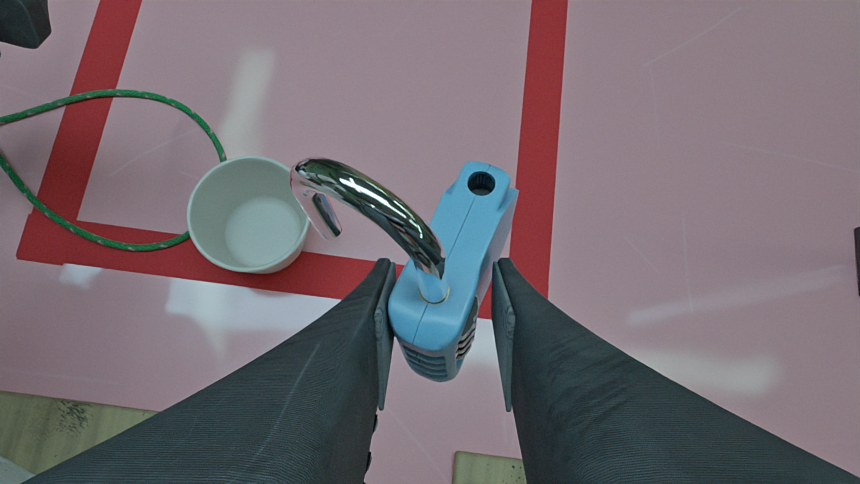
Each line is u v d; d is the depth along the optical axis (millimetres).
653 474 54
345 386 77
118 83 443
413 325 106
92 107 436
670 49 496
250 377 75
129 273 407
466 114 462
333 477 64
